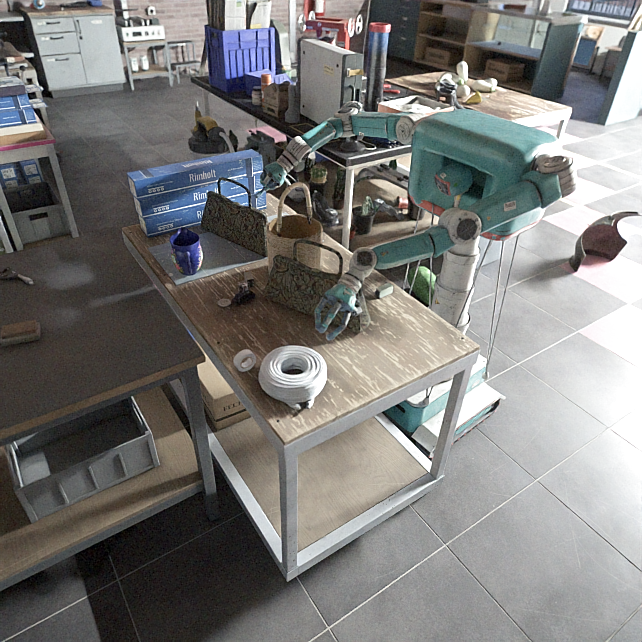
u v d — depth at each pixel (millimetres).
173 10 6888
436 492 2006
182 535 1838
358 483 1806
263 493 1764
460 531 1879
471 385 2243
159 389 2048
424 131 1648
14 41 6124
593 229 3399
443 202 1730
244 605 1655
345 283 1358
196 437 1592
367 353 1440
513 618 1645
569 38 6358
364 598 1682
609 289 3190
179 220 1962
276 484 1794
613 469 2114
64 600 1651
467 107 3474
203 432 1598
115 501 1648
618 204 4204
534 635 1606
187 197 1932
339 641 1579
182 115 5812
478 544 1840
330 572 1747
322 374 1291
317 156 4230
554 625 1631
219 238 1934
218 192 1862
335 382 1345
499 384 2494
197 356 1398
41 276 1686
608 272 3351
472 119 1637
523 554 1815
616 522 1923
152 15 6783
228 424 1986
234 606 1651
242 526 1872
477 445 2195
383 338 1495
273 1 7546
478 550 1822
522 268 3361
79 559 1759
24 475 1710
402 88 3880
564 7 8238
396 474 1840
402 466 1868
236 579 1720
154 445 1694
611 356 2682
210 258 1818
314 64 2952
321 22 3935
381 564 1773
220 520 1888
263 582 1714
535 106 3540
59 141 5033
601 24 7860
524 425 2291
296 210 3542
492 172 1506
